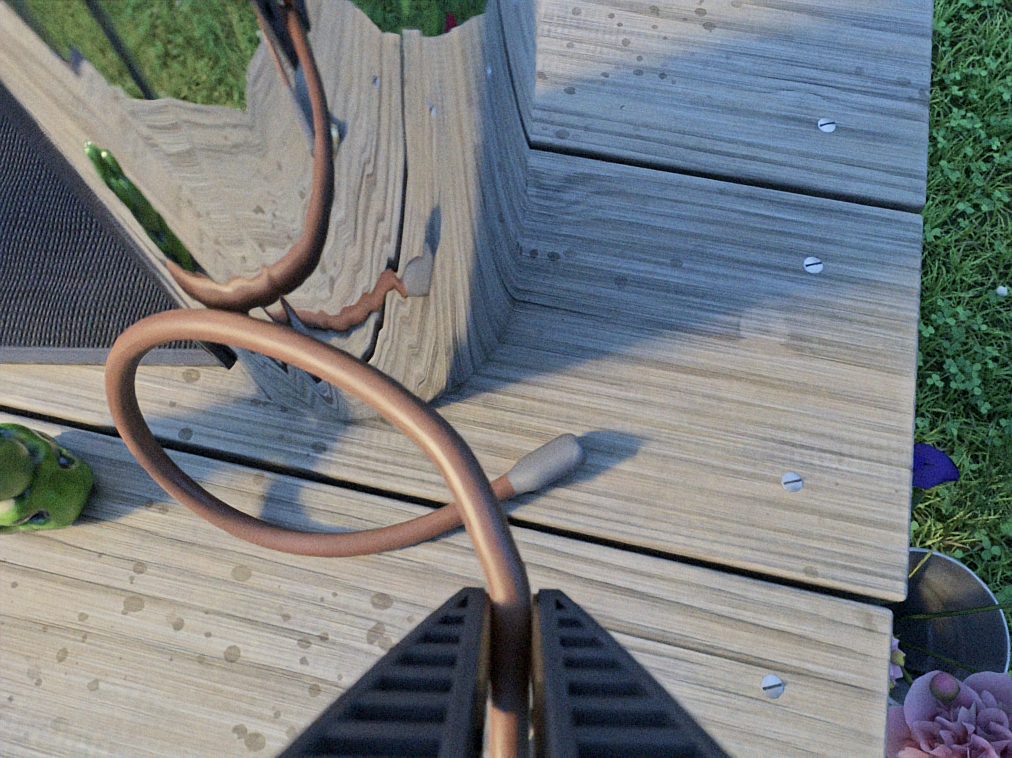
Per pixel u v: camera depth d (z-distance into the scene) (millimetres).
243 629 237
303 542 238
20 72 108
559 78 310
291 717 228
